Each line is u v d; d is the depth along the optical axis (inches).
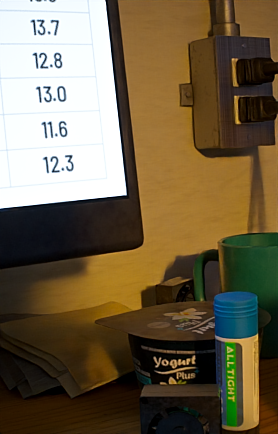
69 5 19.09
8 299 26.53
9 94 18.08
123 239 19.74
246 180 31.56
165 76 29.17
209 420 15.04
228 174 31.05
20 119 18.22
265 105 27.29
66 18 19.02
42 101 18.57
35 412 19.15
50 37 18.75
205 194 30.53
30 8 18.47
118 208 19.70
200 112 29.23
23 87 18.30
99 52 19.53
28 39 18.41
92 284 28.21
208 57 28.29
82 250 19.10
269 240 25.01
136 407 19.23
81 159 19.11
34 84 18.46
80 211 19.08
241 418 15.83
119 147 19.74
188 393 15.22
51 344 22.46
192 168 30.12
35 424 18.29
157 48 28.89
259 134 29.09
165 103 29.26
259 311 19.67
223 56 27.96
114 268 28.64
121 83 19.91
